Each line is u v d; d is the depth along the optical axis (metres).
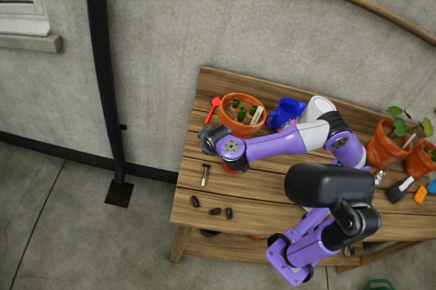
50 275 1.039
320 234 0.211
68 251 1.155
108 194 1.440
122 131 1.224
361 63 0.764
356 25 0.661
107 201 1.410
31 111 1.180
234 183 0.705
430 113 0.872
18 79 0.996
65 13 0.731
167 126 1.155
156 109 1.073
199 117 0.860
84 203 1.370
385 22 0.627
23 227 1.164
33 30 0.763
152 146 1.295
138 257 1.230
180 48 0.823
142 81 0.956
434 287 1.255
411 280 1.300
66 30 0.786
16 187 1.312
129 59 0.877
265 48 0.786
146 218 1.397
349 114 0.925
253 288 1.214
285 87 0.869
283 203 0.693
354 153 0.442
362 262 1.126
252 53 0.808
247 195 0.685
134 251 1.248
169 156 1.351
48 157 1.517
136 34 0.791
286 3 0.653
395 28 0.633
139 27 0.769
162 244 1.309
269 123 0.907
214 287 1.191
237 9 0.692
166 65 0.885
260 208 0.662
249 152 0.401
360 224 0.162
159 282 1.160
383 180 0.819
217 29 0.753
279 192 0.709
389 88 0.820
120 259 1.200
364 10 0.617
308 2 0.638
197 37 0.784
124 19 0.748
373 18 0.628
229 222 0.619
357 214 0.168
